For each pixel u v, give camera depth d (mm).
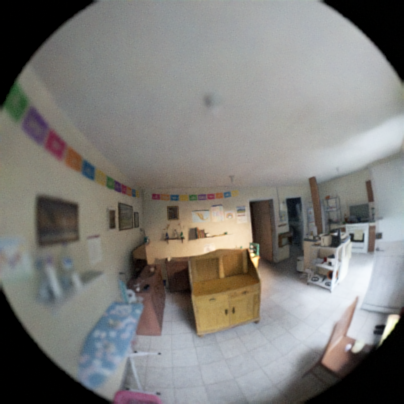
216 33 247
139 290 1186
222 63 416
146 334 989
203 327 1118
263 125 946
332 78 314
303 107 657
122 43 199
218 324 1153
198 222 3011
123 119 701
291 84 487
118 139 908
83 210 758
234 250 1724
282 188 3804
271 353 611
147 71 403
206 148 1325
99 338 303
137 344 775
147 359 571
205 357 716
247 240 3223
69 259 419
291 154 1505
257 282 1348
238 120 894
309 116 737
